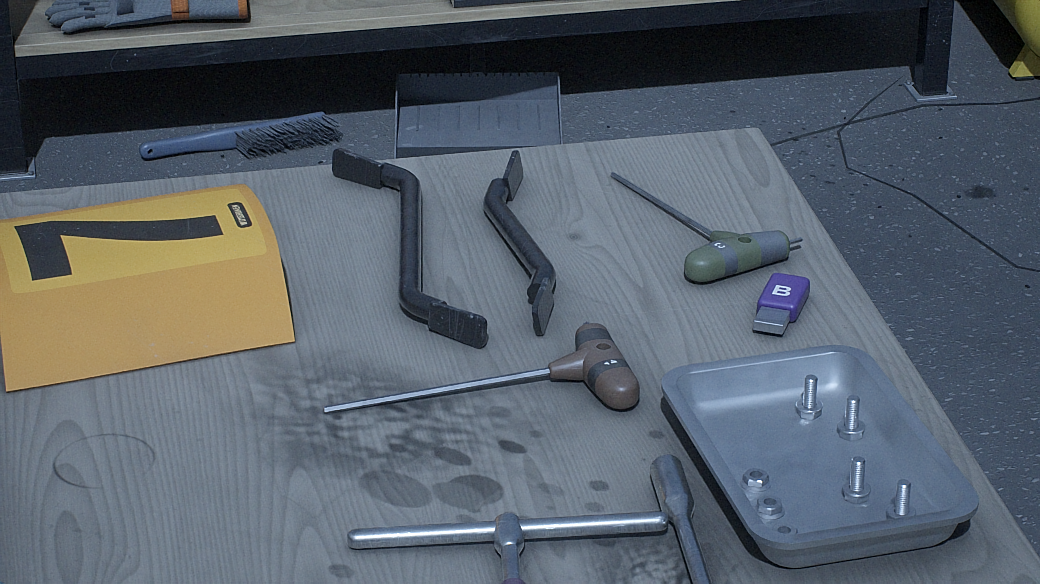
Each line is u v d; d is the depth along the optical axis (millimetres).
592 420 1489
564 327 1585
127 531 1389
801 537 1333
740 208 1728
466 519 1399
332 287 1631
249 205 1631
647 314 1600
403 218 1682
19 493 1422
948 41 3812
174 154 3685
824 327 1585
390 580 1348
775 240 1649
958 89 3880
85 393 1517
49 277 1558
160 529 1391
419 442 1466
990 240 3446
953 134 3739
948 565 1359
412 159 1796
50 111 3816
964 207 3532
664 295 1621
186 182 1764
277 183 1763
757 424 1477
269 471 1441
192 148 3676
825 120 3783
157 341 1549
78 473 1440
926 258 3401
